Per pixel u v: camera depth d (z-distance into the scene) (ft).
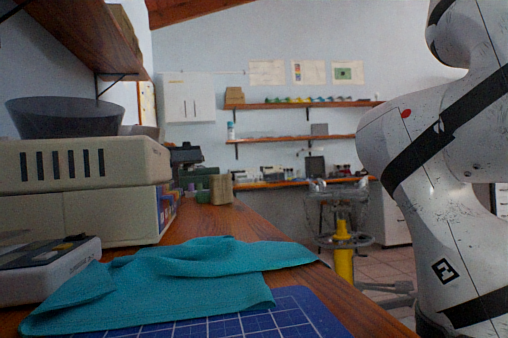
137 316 0.812
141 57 4.815
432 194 1.015
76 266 1.126
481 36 0.924
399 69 12.434
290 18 11.524
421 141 0.996
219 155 10.993
